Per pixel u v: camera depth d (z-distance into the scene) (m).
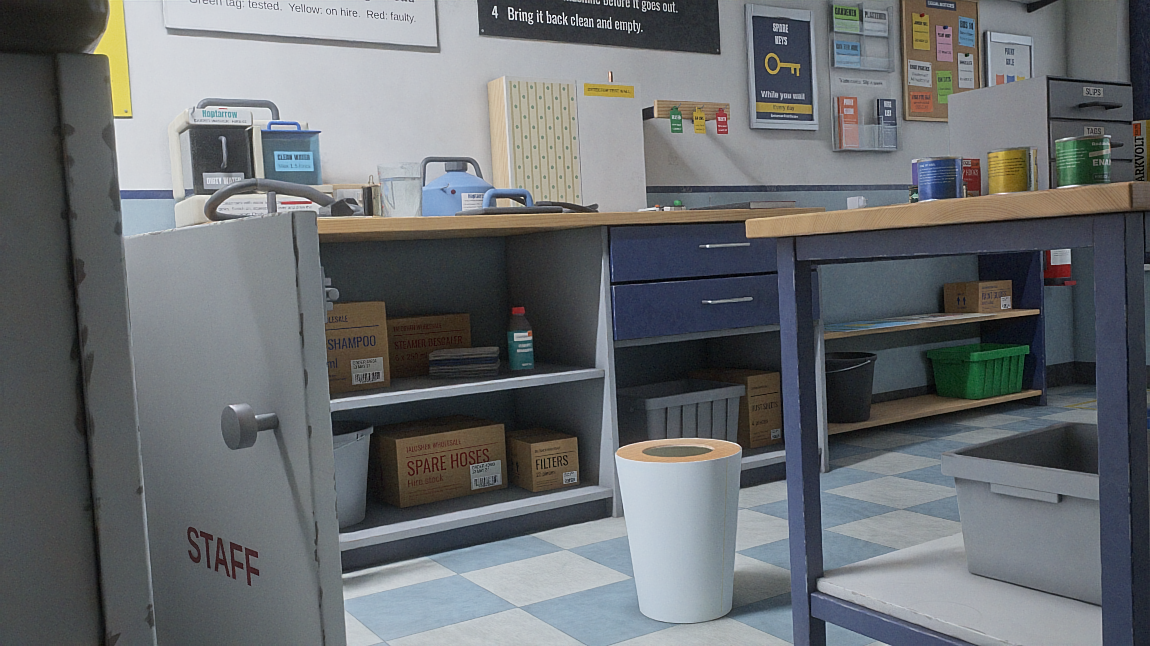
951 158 1.376
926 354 4.371
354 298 3.012
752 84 3.785
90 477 0.422
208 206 2.353
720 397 3.185
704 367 3.723
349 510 2.567
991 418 4.091
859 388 3.746
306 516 0.707
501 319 3.274
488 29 3.220
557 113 3.222
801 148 3.955
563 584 2.267
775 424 3.368
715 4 3.705
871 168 4.164
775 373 3.365
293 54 2.899
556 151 3.223
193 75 2.757
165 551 0.905
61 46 0.401
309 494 0.701
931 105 4.331
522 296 3.197
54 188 0.411
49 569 0.413
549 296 3.051
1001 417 4.101
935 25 4.334
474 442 2.858
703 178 3.700
